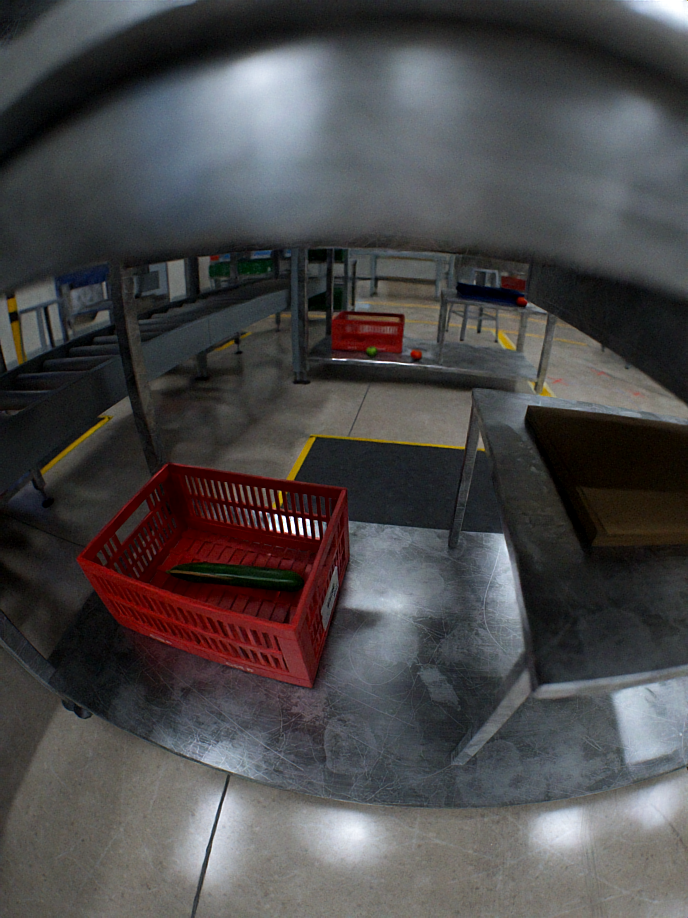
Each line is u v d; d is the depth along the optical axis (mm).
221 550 707
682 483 376
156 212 53
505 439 481
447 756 407
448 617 630
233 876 269
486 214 53
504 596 675
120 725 355
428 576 715
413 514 1095
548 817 393
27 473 837
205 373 1993
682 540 307
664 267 53
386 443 1449
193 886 229
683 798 353
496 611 644
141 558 588
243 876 274
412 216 54
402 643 579
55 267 57
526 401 607
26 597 609
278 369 2177
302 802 418
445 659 554
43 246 54
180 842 295
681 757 343
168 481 674
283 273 4644
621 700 462
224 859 293
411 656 557
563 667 207
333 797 345
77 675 396
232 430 1483
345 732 433
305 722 439
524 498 371
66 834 203
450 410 1784
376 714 463
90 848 206
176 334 907
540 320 4725
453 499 1169
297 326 1813
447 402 1867
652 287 212
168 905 178
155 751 430
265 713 441
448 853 351
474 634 599
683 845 264
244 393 1833
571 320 371
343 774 376
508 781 368
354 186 52
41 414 475
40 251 55
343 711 463
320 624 529
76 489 1030
